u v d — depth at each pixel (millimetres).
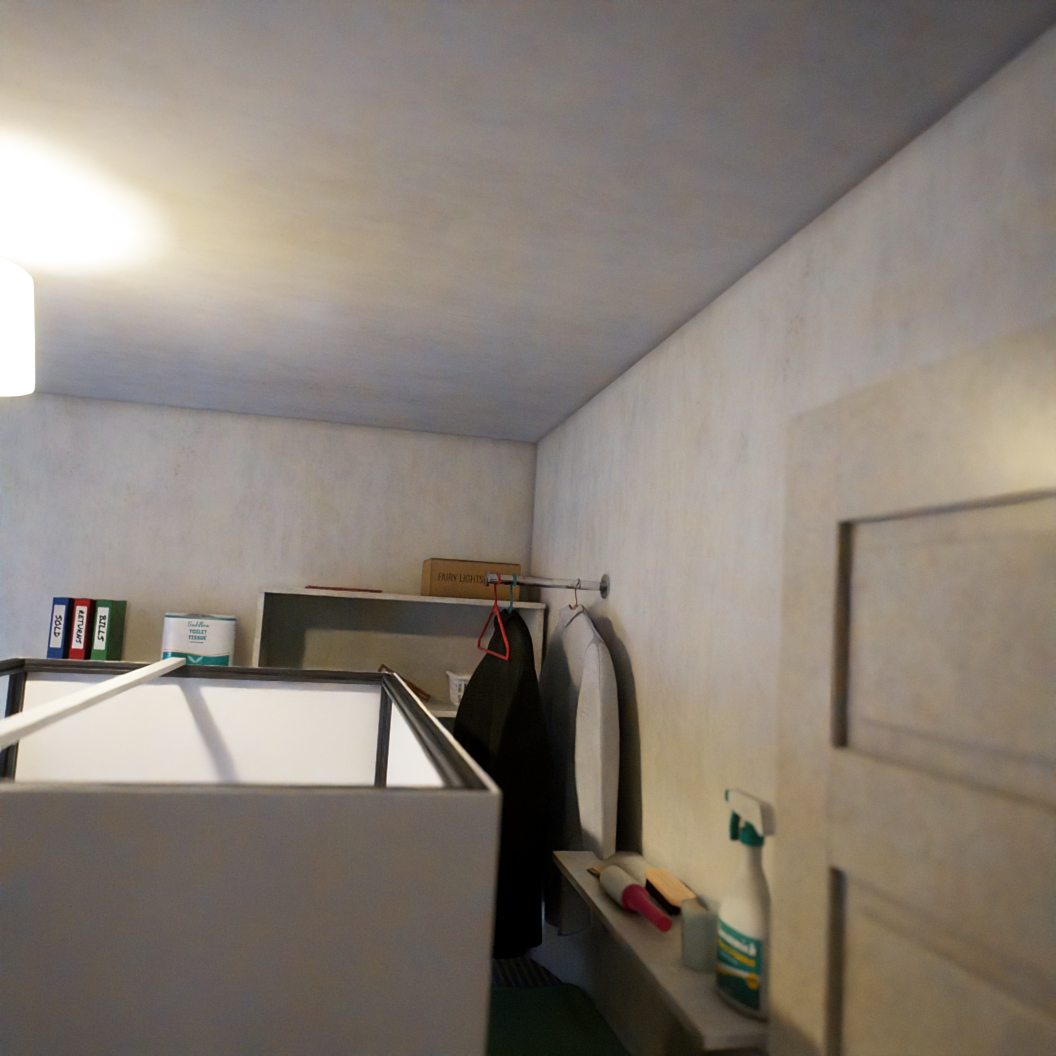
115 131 1176
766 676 1343
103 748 2065
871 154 1121
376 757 2184
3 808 757
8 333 1352
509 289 1670
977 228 953
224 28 947
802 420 918
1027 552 621
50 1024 752
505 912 1783
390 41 952
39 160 1269
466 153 1178
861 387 1150
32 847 760
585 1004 1937
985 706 647
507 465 3154
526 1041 1765
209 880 790
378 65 996
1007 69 927
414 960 826
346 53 978
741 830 1152
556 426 2879
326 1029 802
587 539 2412
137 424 2895
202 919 786
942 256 1008
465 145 1158
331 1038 803
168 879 783
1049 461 602
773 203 1267
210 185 1316
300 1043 796
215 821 796
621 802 1960
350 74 1017
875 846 748
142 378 2558
